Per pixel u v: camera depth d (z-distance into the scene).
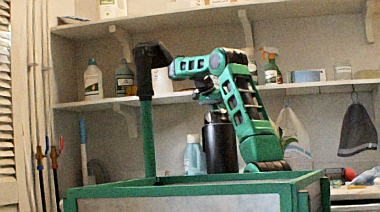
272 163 1.438
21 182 1.704
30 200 2.036
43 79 2.297
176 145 2.522
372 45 2.258
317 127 2.345
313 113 2.347
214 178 1.389
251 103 1.537
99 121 2.621
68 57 2.555
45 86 2.314
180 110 2.509
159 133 2.541
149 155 1.422
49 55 2.280
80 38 2.558
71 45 2.592
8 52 1.673
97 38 2.588
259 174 1.342
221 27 2.439
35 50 2.155
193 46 2.479
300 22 2.340
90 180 2.528
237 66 1.581
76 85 2.636
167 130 2.530
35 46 2.155
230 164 1.842
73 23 2.426
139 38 2.548
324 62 2.322
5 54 1.646
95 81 2.370
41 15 2.286
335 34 2.301
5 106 1.666
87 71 2.386
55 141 2.387
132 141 2.579
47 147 2.154
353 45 2.282
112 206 1.000
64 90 2.500
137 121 2.568
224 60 1.574
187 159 2.281
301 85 2.065
